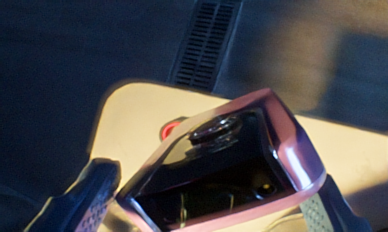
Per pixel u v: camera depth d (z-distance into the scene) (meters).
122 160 0.316
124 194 0.111
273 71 0.993
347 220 0.087
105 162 0.119
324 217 0.094
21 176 1.280
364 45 0.910
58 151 1.214
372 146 0.253
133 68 1.117
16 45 1.275
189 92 0.297
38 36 1.237
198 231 0.102
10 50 1.285
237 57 1.022
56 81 1.209
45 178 1.240
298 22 0.965
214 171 0.097
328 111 0.950
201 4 1.049
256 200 0.095
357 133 0.257
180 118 0.299
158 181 0.112
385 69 0.894
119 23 1.131
